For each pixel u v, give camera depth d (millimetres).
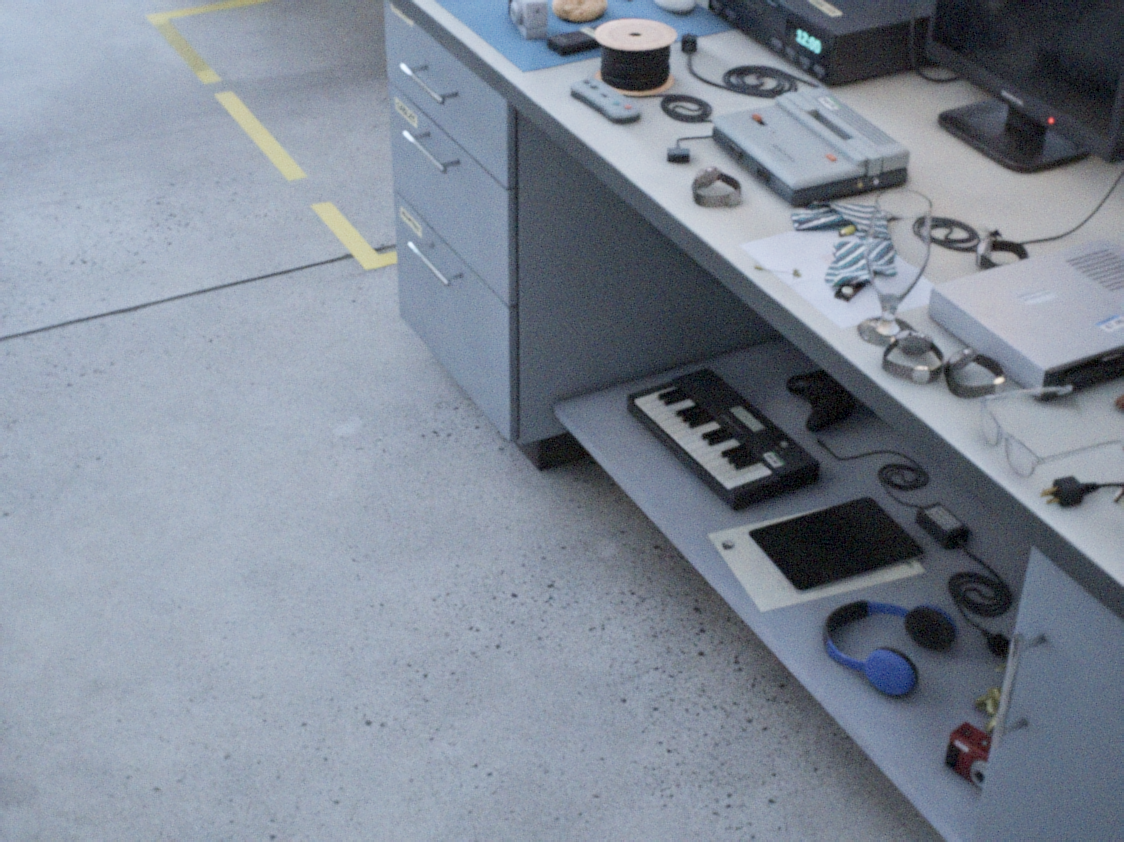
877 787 2729
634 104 2682
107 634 3000
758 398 3313
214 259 4057
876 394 2099
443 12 3026
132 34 5134
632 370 3347
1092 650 1914
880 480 3100
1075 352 2066
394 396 3603
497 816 2672
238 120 4664
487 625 3029
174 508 3289
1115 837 1964
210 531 3234
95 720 2831
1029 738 2061
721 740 2809
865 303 2242
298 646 2980
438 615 3049
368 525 3253
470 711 2857
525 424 3289
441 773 2744
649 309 3288
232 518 3266
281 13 5277
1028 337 2092
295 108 4731
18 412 3542
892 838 2645
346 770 2747
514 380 3225
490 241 3126
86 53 5018
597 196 3095
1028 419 2033
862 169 2461
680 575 3144
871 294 2260
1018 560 2926
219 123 4650
